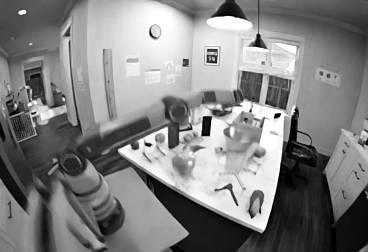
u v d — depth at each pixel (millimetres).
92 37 1602
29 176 1308
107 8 1605
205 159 893
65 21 2093
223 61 3304
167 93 3437
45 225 985
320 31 1667
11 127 1145
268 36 2411
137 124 415
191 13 3099
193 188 678
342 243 594
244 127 1107
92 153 379
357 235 456
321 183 1677
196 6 2744
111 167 2103
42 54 4273
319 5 1175
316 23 1643
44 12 1516
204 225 717
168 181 716
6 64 2675
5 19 856
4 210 520
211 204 589
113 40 1953
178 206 794
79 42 1753
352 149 1108
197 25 3284
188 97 463
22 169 1121
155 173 765
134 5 1927
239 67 3148
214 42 3234
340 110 1953
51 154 2203
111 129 386
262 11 2235
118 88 2370
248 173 770
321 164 2125
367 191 581
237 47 2945
